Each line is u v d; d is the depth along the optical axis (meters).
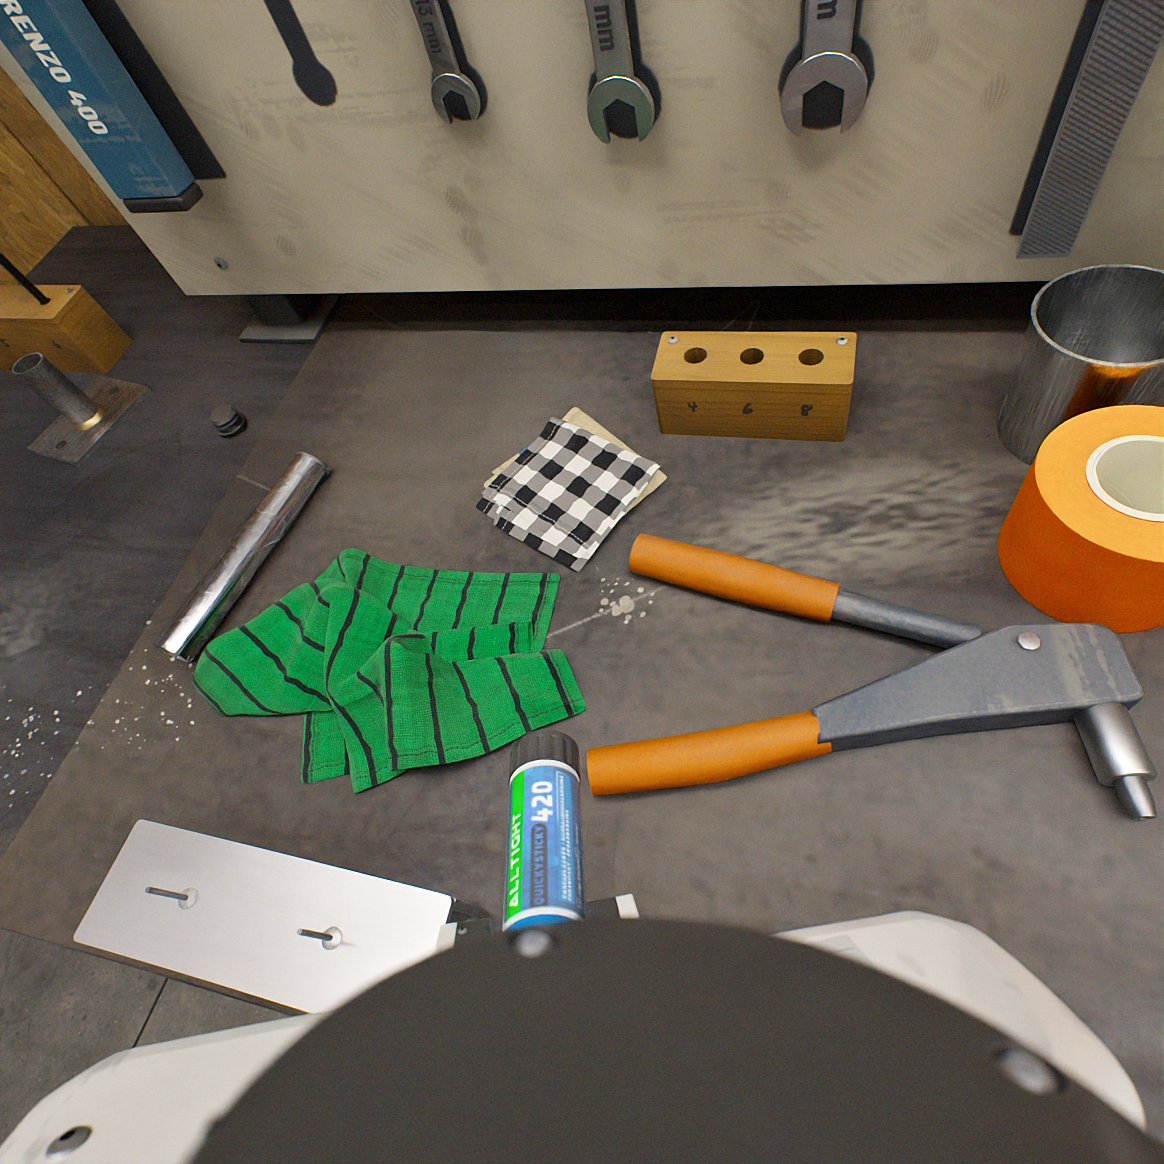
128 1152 0.130
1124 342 0.404
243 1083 0.141
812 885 0.329
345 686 0.397
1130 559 0.315
